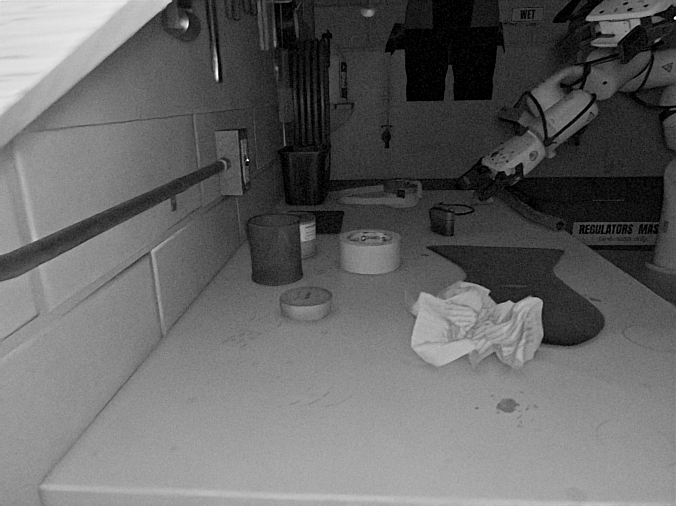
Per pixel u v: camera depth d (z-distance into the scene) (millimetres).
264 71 1179
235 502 374
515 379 512
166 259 644
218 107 815
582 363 539
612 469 387
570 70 1060
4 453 353
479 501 361
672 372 517
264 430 443
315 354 572
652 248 2032
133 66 518
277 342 602
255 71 1084
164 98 598
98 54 144
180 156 693
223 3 843
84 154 457
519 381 509
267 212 1296
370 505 367
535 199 2041
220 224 881
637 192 2528
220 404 482
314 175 1331
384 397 487
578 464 393
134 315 554
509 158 984
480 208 1280
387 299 722
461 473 387
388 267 831
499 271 805
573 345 572
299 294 686
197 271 761
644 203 1970
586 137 2521
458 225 1119
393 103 2530
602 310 669
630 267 1375
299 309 649
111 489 380
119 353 520
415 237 1033
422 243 990
